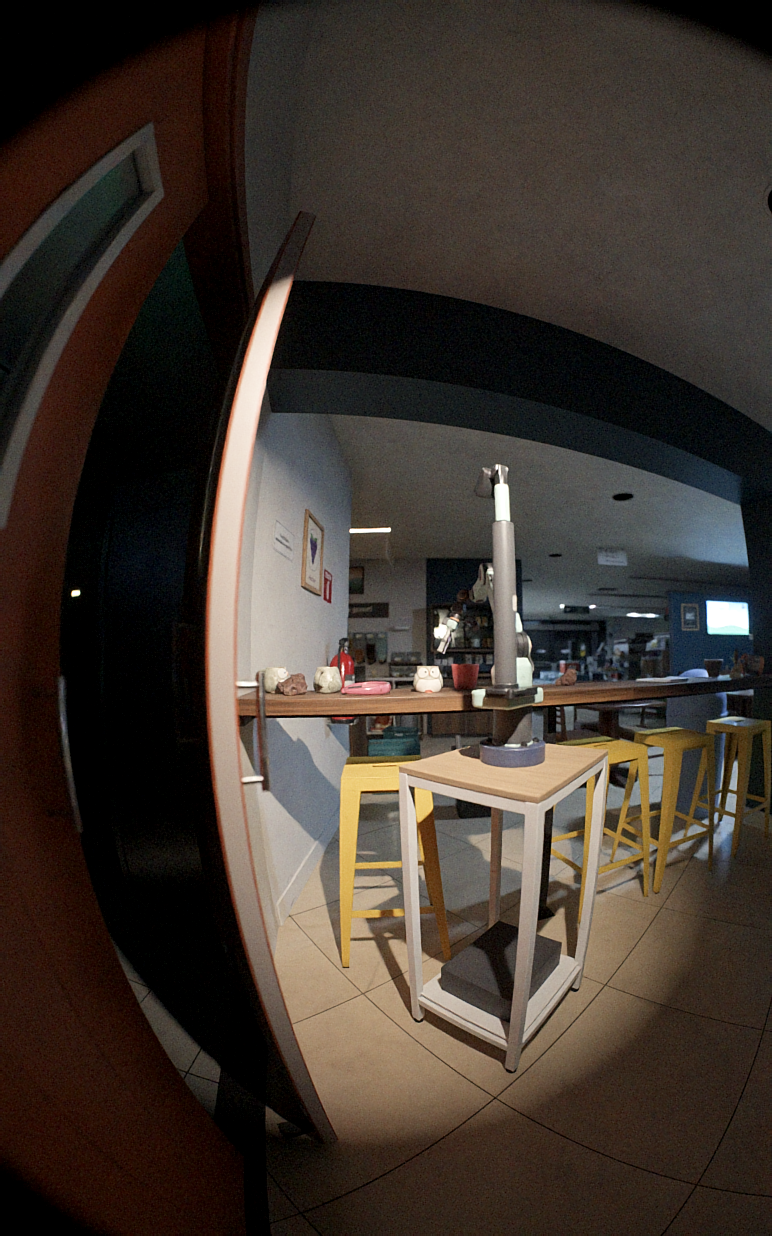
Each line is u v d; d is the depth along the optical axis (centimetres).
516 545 546.9
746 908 128.7
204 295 63.7
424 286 125.7
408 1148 46.0
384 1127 52.4
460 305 133.7
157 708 140.2
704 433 173.1
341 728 287.9
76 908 29.1
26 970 16.2
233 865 44.9
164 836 139.5
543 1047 80.6
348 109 37.7
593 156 54.4
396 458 293.1
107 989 28.4
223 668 45.9
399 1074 71.7
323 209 79.4
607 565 648.9
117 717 139.2
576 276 114.6
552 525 456.2
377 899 170.0
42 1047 11.8
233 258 54.8
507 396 139.4
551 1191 30.5
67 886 28.8
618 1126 46.7
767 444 195.5
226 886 50.4
